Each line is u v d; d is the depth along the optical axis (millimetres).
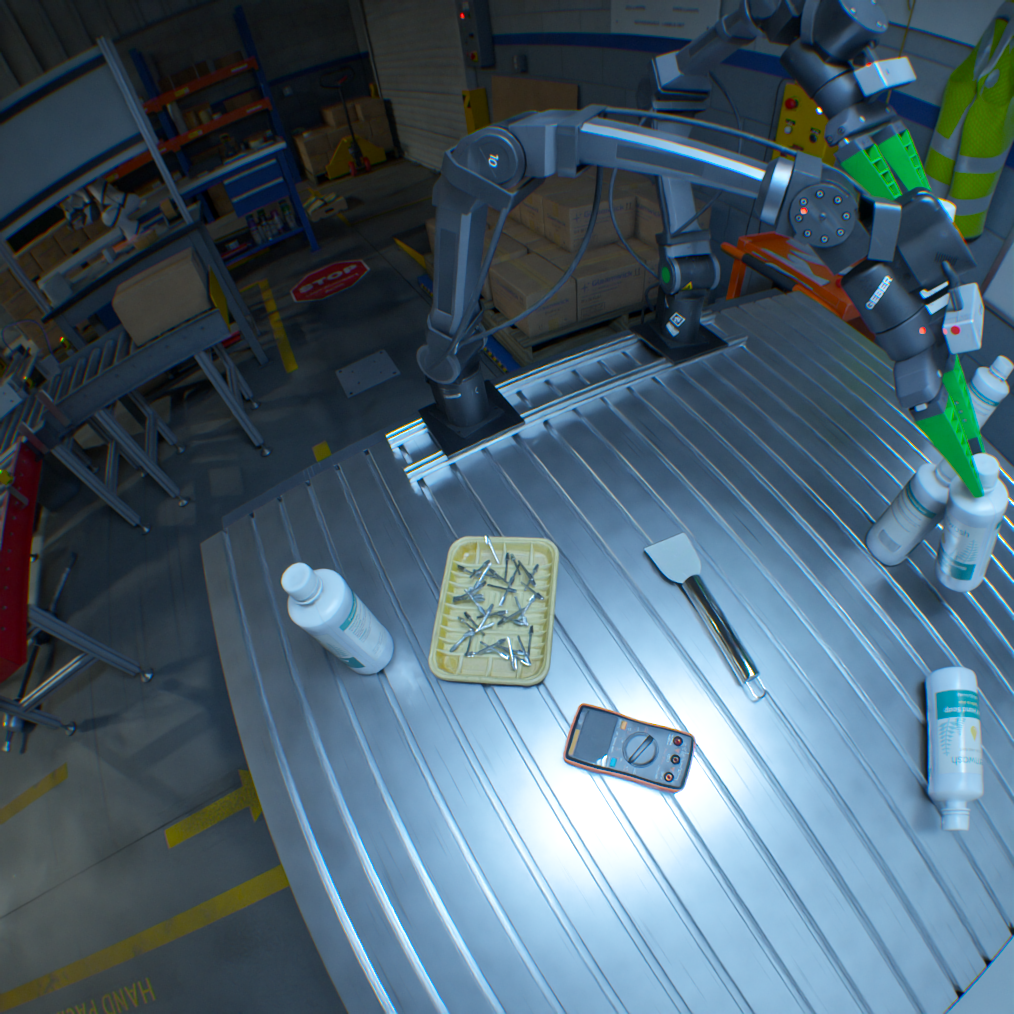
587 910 439
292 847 472
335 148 3694
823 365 768
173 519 1838
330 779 510
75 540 1860
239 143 3684
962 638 533
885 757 480
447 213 386
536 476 670
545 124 276
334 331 2358
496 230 362
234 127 3490
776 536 615
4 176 806
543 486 661
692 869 449
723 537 613
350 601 451
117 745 1398
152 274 1226
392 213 3176
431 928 435
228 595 617
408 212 3148
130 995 1017
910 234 249
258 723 535
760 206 285
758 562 597
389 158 4168
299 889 452
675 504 638
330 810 490
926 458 667
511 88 2190
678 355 740
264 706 551
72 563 1744
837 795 472
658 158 284
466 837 475
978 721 429
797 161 253
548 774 500
